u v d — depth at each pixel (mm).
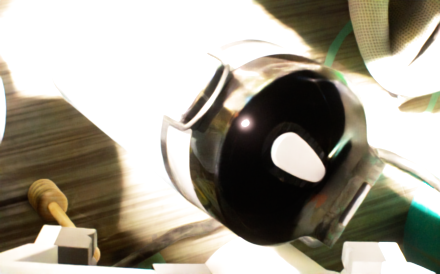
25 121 559
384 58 629
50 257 227
